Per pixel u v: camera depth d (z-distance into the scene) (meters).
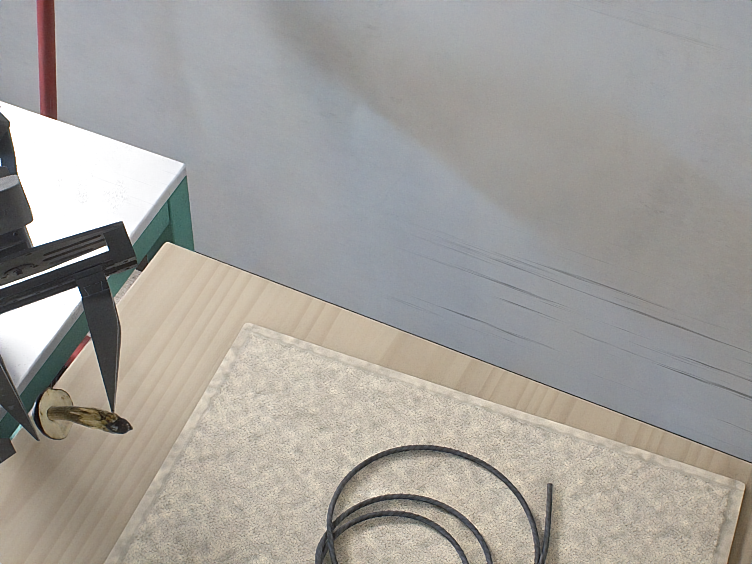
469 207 2.001
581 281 2.007
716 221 1.818
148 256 1.527
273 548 1.092
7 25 2.165
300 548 1.093
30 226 1.386
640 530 1.113
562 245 1.973
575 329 2.085
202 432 1.161
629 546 1.103
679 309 1.960
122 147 1.463
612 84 1.735
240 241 2.292
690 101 1.702
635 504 1.129
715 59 1.644
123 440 1.158
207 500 1.119
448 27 1.786
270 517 1.110
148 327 1.237
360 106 1.954
